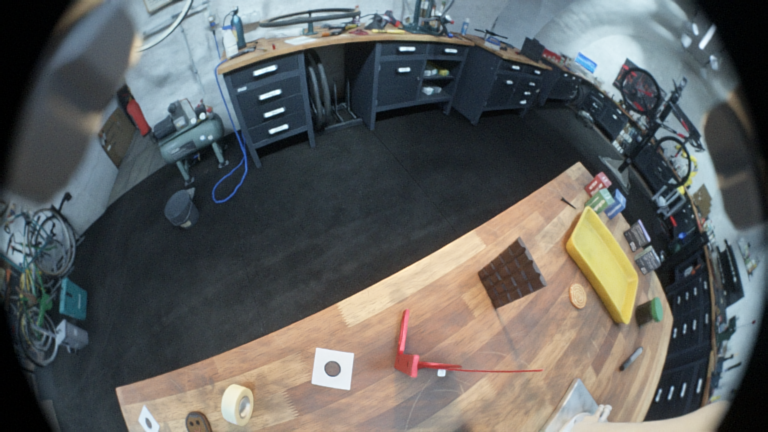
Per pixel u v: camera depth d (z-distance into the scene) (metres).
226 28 0.752
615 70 2.283
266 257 1.185
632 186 2.244
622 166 2.199
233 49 0.894
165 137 1.080
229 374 0.226
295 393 0.231
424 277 0.334
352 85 1.757
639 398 0.183
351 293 1.136
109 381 0.466
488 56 1.503
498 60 1.445
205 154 1.592
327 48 1.598
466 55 1.545
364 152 1.686
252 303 1.042
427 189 1.546
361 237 1.309
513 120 2.334
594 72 2.822
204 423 0.168
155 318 0.860
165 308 0.912
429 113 2.104
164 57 0.776
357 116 1.953
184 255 1.110
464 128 2.032
